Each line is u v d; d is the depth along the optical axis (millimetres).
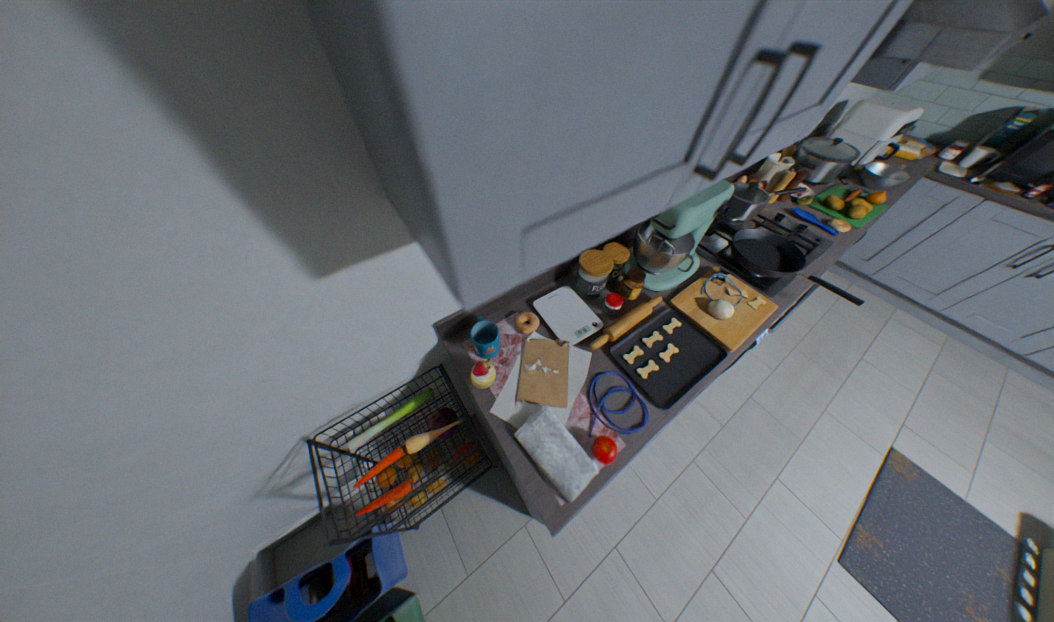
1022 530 1354
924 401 1740
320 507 743
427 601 1171
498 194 272
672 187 485
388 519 1335
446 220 257
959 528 1349
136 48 286
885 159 1715
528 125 253
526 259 373
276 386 679
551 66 229
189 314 471
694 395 841
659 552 1280
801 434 1607
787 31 374
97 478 569
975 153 1744
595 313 1023
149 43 288
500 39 186
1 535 533
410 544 1281
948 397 1758
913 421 1663
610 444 702
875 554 1284
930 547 1303
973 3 555
